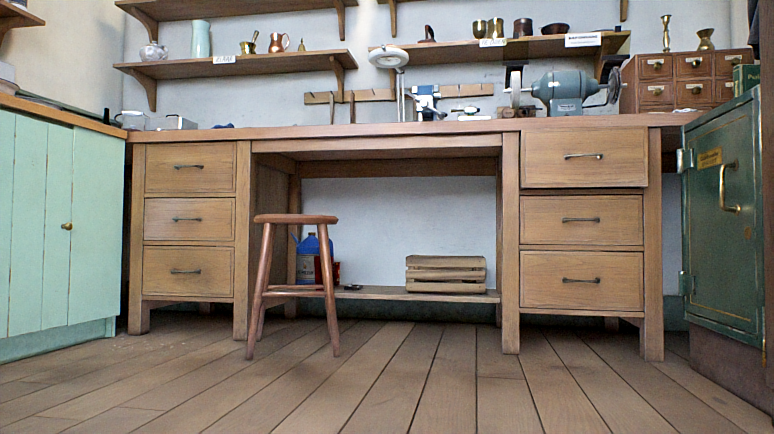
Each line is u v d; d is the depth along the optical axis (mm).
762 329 1142
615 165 1642
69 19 2441
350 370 1519
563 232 1721
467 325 2322
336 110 2571
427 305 2431
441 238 2443
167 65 2530
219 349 1786
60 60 2388
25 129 1575
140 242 2029
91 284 1847
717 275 1359
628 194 1712
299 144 1928
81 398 1236
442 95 2450
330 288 1700
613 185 1643
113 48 2737
